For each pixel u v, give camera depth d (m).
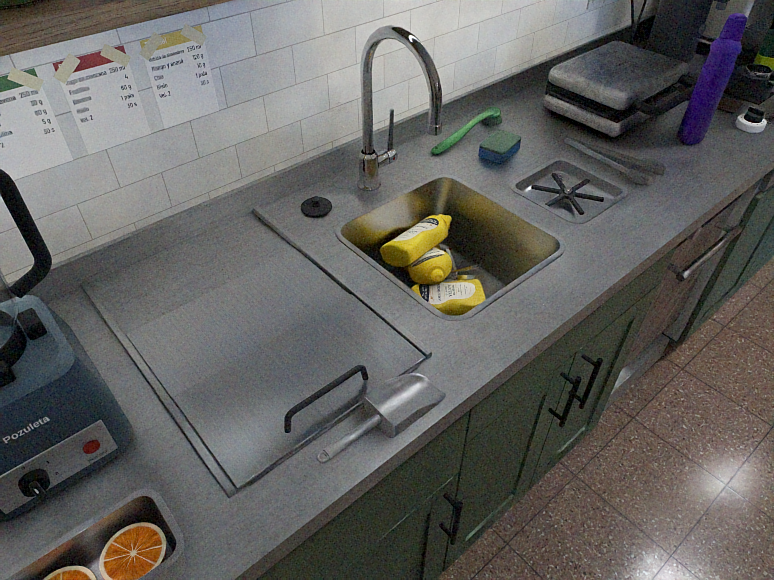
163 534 0.673
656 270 1.259
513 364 0.915
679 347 2.111
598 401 1.588
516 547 1.589
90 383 0.705
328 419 0.816
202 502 0.742
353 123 1.273
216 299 1.000
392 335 0.931
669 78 1.414
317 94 1.167
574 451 1.803
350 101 1.234
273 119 1.129
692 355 2.084
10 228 0.912
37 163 0.885
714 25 1.734
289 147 1.192
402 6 1.191
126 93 0.918
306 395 0.846
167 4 0.676
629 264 1.077
